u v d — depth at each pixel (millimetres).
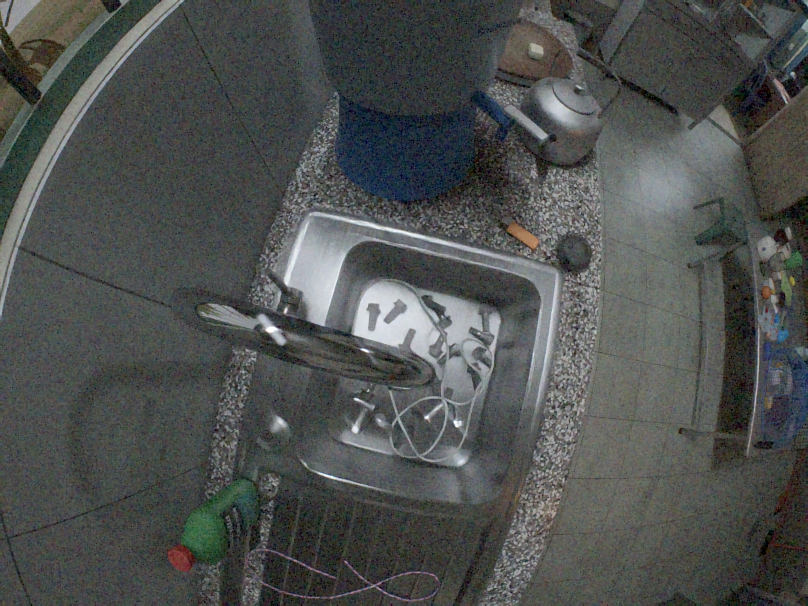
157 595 232
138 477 256
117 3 127
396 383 172
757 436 676
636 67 1493
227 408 460
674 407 1213
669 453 1151
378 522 424
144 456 272
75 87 135
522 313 580
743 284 1291
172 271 305
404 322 674
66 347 165
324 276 516
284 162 514
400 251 549
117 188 197
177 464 344
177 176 273
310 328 147
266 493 427
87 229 175
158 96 205
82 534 142
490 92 633
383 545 414
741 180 1654
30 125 106
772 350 770
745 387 1166
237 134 355
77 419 173
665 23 1050
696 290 1376
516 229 534
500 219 551
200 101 264
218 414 456
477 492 472
